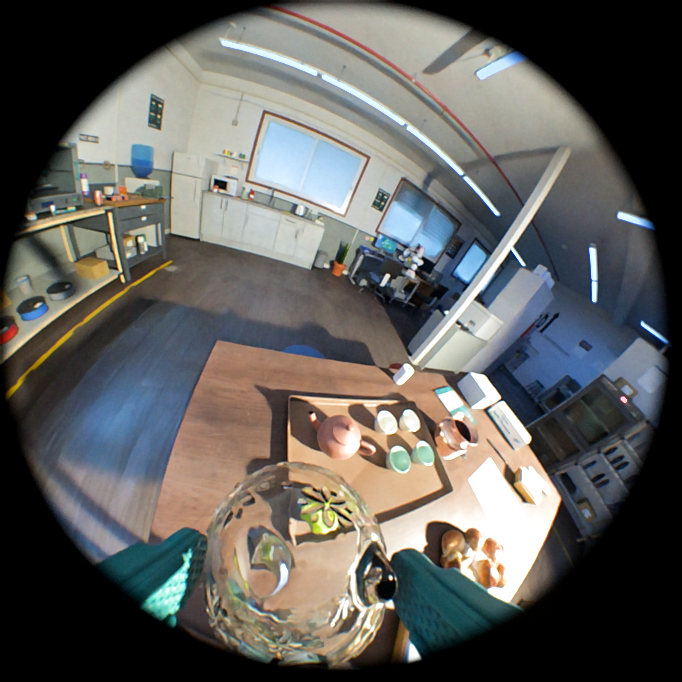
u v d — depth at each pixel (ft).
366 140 7.937
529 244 9.264
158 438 2.178
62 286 2.230
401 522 0.919
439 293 11.755
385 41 2.082
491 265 4.692
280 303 6.897
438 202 10.601
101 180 3.076
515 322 6.442
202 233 8.490
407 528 0.892
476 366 8.393
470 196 9.073
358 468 1.152
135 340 3.147
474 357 7.578
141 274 4.752
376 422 1.422
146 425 2.206
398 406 1.804
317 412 1.408
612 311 6.324
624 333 5.718
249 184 8.676
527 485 1.263
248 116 6.199
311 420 1.150
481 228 12.361
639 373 2.569
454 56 1.820
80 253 3.328
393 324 9.775
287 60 3.015
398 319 10.726
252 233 9.179
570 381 8.802
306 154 8.259
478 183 7.140
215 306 5.244
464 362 7.676
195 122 5.678
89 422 1.672
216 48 2.733
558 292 10.476
